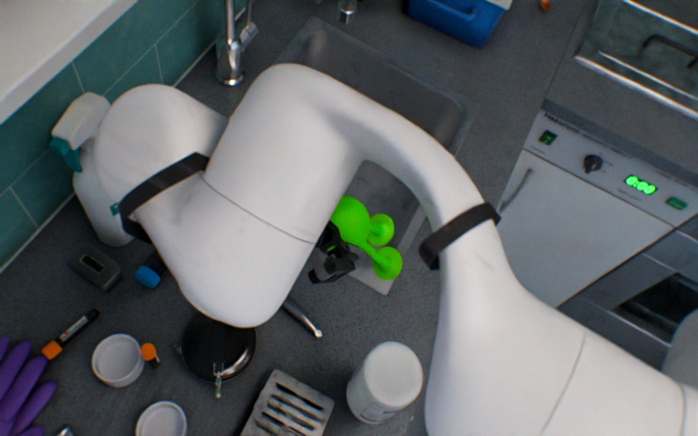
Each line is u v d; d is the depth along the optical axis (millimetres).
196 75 1013
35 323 772
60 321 779
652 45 1242
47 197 814
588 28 1235
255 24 1095
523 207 1438
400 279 891
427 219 952
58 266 813
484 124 1072
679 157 1112
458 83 1111
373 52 1111
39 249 820
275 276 291
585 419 222
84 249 777
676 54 1240
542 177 1327
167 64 940
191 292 287
